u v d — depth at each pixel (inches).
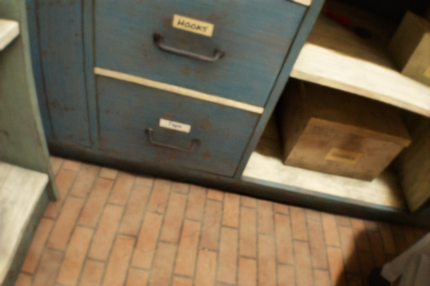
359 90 23.92
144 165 34.07
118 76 24.42
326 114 31.22
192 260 29.57
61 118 28.22
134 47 22.48
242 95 24.88
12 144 24.19
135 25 21.24
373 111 34.03
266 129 39.71
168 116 27.07
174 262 29.01
